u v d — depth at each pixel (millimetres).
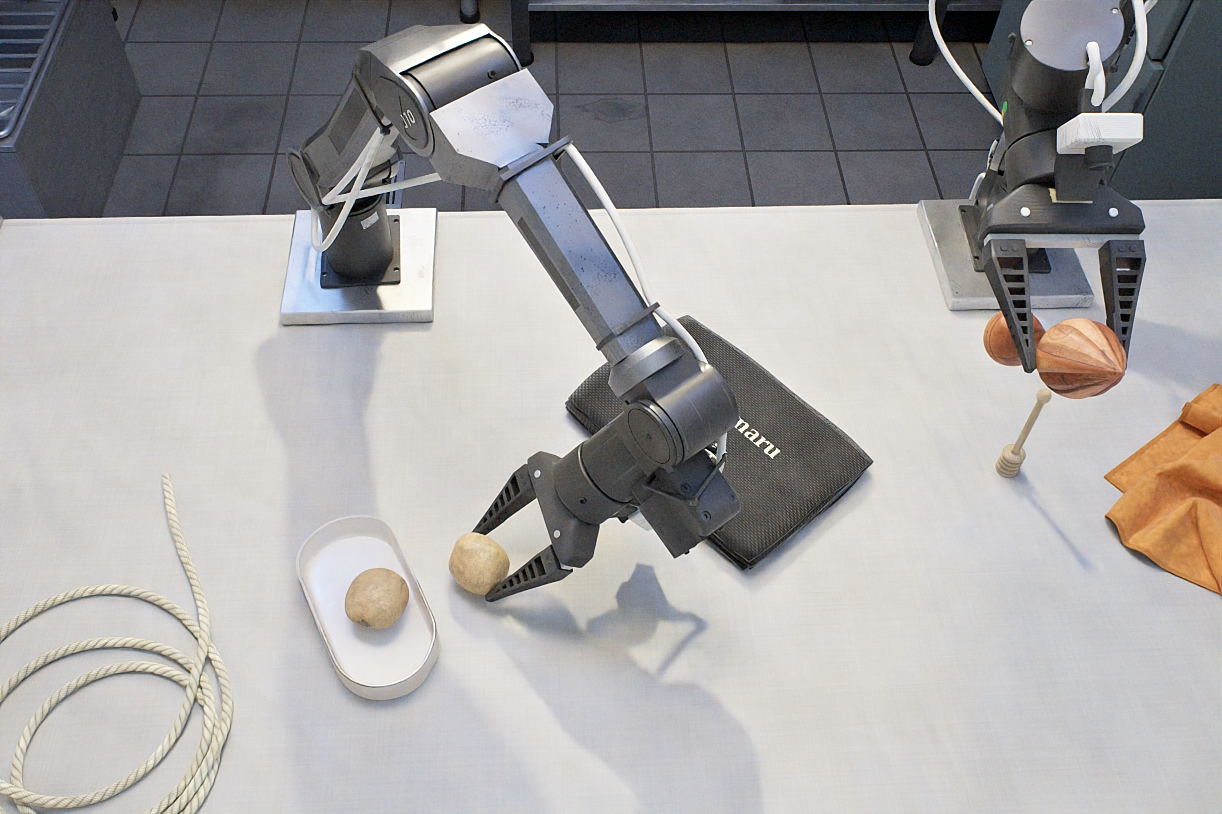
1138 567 962
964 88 2612
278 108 2500
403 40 807
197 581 922
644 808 826
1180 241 1211
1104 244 714
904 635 917
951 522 985
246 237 1176
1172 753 862
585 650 901
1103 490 1010
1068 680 897
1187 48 1792
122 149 2391
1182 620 932
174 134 2436
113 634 899
